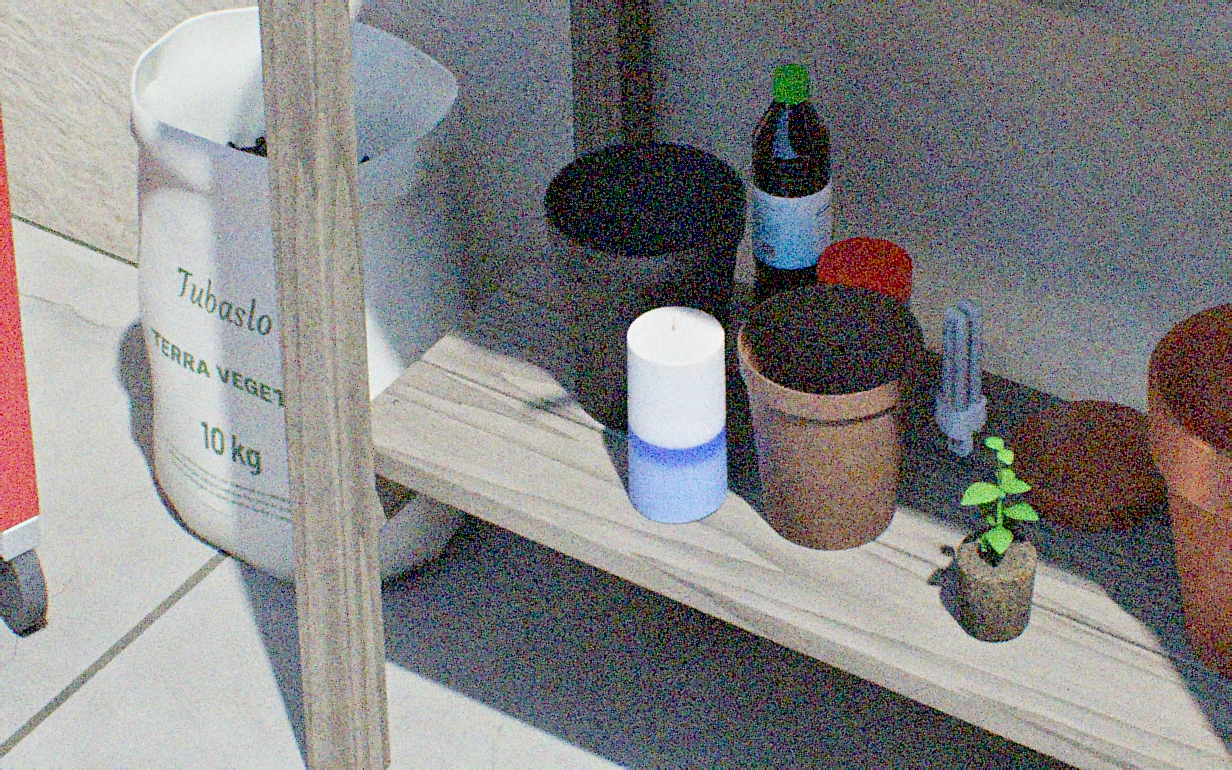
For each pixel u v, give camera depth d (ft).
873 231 9.902
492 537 10.456
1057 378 9.714
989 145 9.571
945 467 9.138
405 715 9.817
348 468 9.168
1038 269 9.622
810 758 9.624
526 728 9.759
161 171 10.013
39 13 11.552
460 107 9.975
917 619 8.642
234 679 9.961
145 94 10.267
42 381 11.169
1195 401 8.526
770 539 8.916
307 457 9.161
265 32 8.709
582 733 9.735
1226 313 8.536
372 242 9.803
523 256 10.695
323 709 9.474
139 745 9.741
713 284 9.138
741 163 10.087
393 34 10.680
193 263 10.024
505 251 10.730
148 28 11.281
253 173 9.756
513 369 9.547
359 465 9.207
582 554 8.976
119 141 11.545
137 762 9.683
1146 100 9.230
